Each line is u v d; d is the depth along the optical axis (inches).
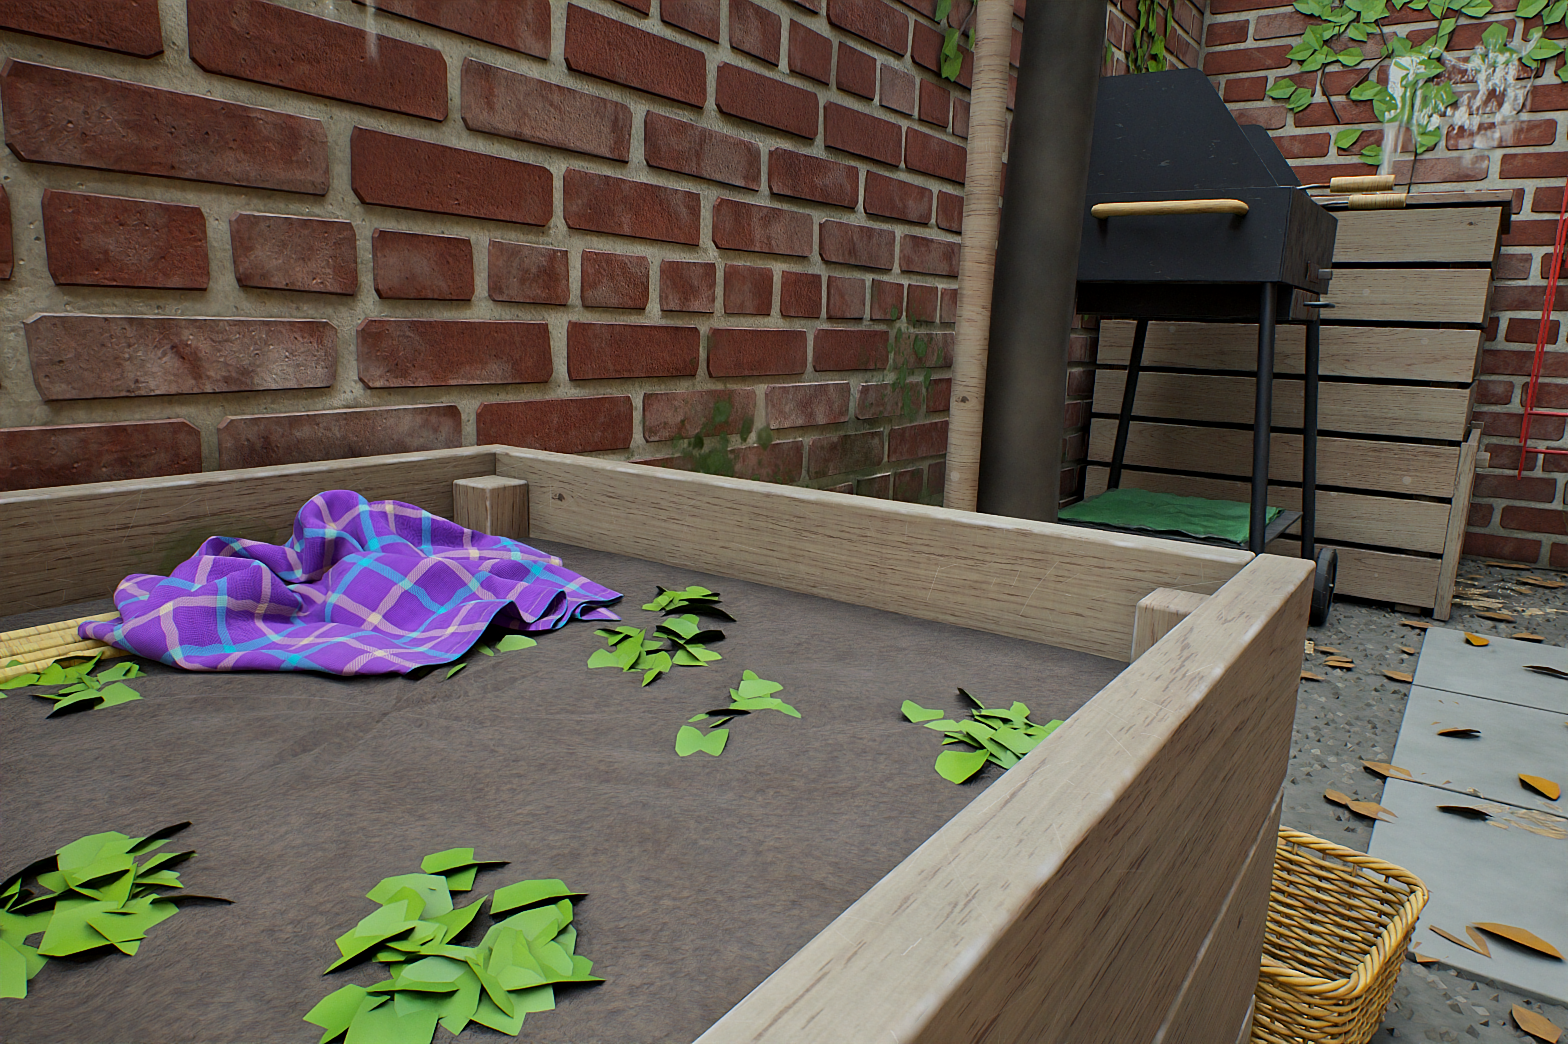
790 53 49.92
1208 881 16.61
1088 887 10.48
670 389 46.26
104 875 13.14
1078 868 10.07
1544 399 96.03
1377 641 72.83
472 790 16.41
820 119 52.95
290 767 16.72
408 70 33.33
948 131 64.62
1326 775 50.16
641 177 42.87
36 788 15.84
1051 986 9.86
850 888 13.98
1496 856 42.26
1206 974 17.79
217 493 28.15
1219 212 57.57
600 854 14.53
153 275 27.95
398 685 20.33
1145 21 92.05
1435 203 74.88
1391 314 77.39
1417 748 53.13
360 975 11.81
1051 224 40.97
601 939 12.75
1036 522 25.88
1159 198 61.12
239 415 30.51
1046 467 43.03
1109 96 61.90
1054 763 11.55
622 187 41.94
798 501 28.81
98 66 26.36
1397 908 31.80
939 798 16.84
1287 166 73.32
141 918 12.62
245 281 29.95
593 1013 11.23
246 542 24.69
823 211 54.36
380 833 14.72
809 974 7.67
